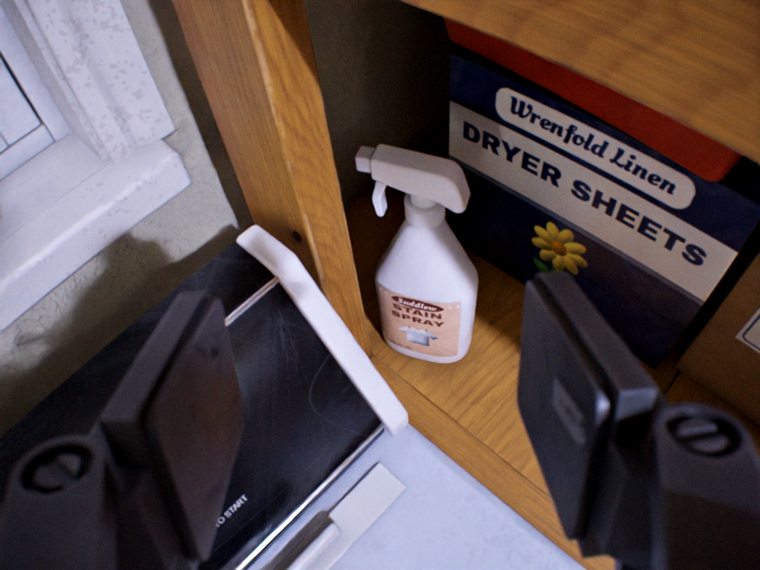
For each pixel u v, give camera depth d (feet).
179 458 0.246
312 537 1.427
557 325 0.276
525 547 1.385
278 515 1.403
